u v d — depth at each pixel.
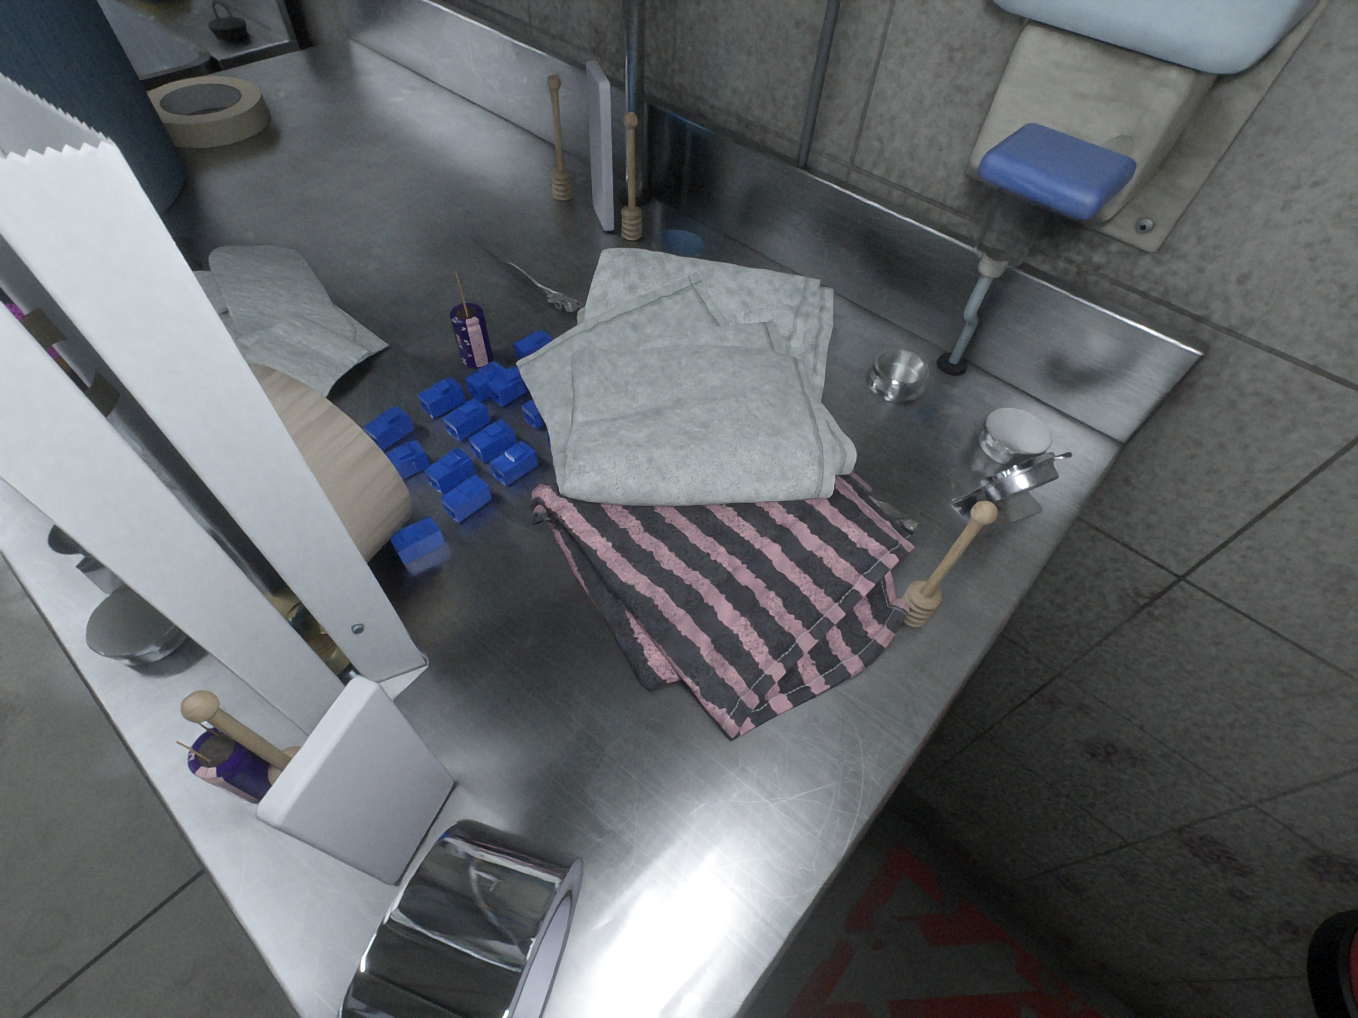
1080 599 0.650
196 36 0.978
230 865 0.316
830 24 0.482
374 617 0.324
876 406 0.527
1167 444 0.509
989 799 0.970
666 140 0.640
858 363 0.556
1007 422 0.497
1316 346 0.415
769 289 0.529
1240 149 0.385
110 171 0.154
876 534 0.420
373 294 0.578
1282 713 0.576
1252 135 0.379
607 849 0.329
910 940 1.090
